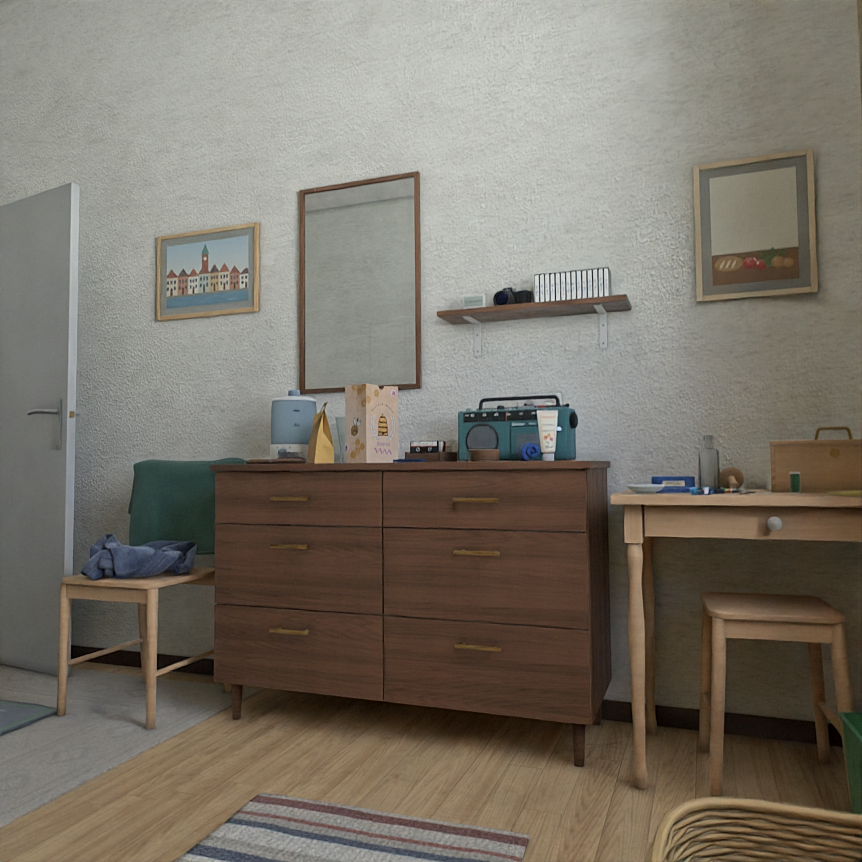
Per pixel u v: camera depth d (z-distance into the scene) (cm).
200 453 297.1
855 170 217.8
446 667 207.0
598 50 247.1
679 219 235.0
